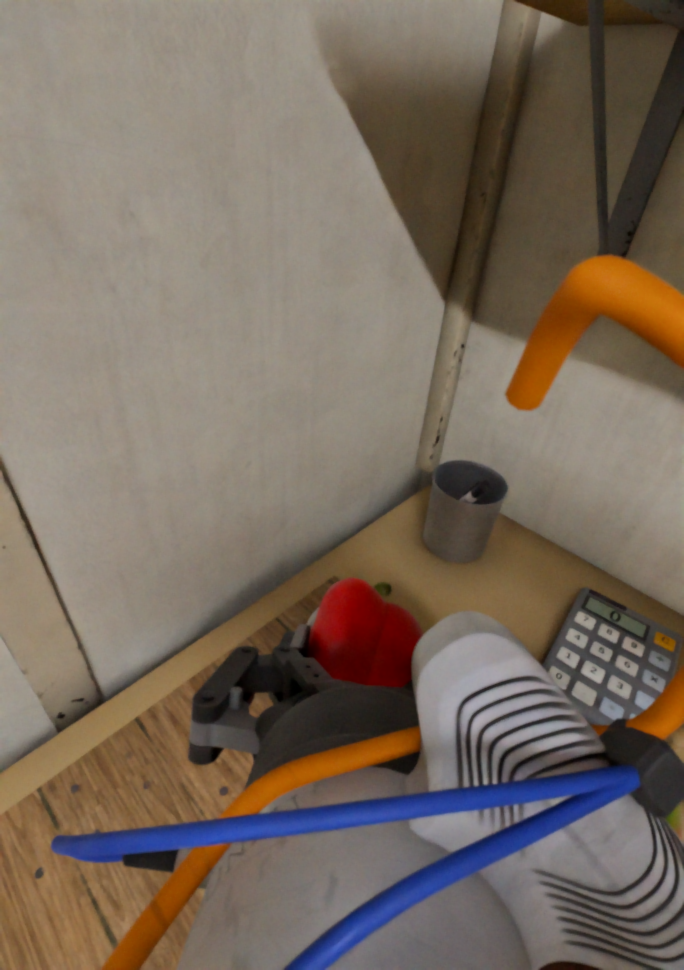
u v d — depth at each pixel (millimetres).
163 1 245
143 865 130
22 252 250
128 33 241
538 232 479
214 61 273
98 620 401
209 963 86
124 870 318
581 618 488
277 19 287
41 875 314
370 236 421
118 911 303
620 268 51
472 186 479
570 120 426
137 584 414
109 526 366
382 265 449
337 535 624
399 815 77
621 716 409
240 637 463
